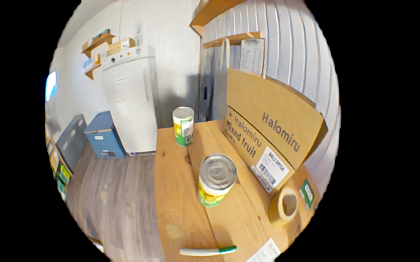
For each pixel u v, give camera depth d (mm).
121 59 654
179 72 1492
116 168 1011
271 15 220
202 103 1466
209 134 405
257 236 77
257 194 178
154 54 1104
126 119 923
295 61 202
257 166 220
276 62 324
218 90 954
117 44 635
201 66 1482
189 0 952
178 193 209
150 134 1088
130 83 786
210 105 1334
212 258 62
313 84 125
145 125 1021
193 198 199
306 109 74
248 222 122
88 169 762
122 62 671
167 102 1668
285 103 124
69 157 451
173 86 1568
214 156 185
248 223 119
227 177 144
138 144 1104
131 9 766
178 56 1374
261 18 299
